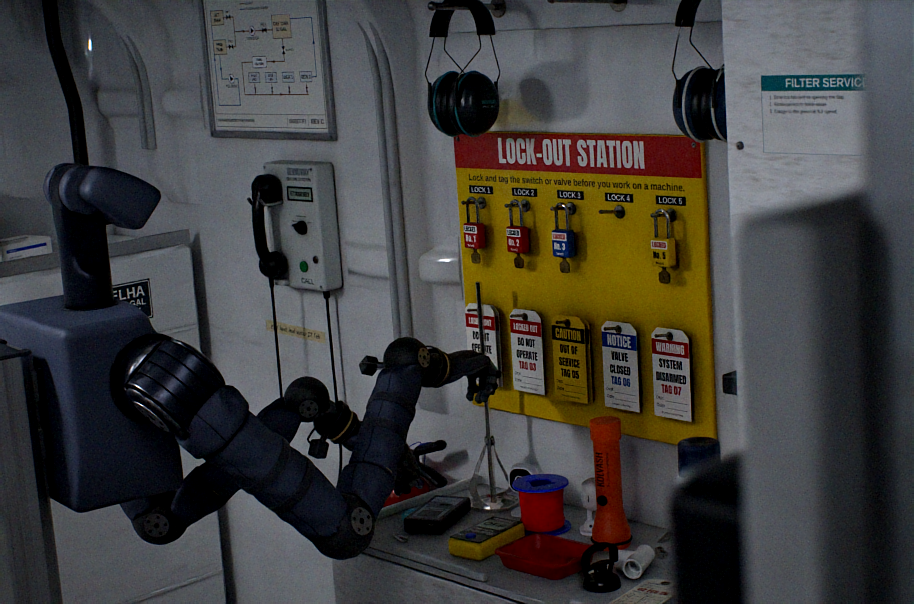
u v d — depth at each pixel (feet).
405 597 8.768
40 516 7.546
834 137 5.731
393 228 9.807
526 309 9.338
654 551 8.547
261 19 10.717
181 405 7.118
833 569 0.982
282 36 10.585
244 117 11.052
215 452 7.299
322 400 8.520
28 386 7.470
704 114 7.576
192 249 11.851
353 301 10.568
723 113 7.499
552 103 8.953
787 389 0.963
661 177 8.424
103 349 7.352
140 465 7.543
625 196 8.624
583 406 9.140
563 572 8.210
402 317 9.850
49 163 12.203
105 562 11.392
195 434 7.205
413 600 8.721
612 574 8.126
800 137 5.836
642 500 8.989
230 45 11.023
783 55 5.829
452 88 8.833
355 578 9.073
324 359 10.911
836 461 0.973
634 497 9.030
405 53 9.598
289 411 8.508
